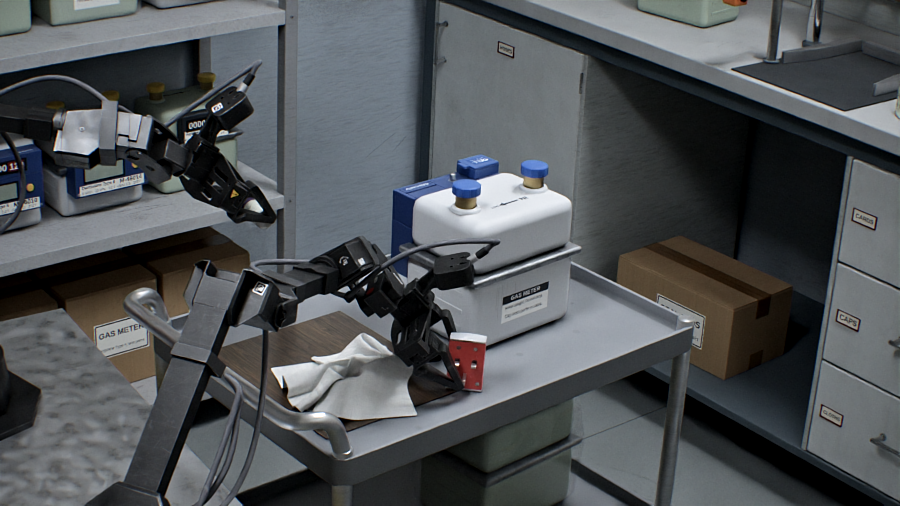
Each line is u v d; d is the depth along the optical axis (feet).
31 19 10.152
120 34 9.880
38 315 7.502
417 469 8.172
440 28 12.833
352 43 12.709
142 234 10.449
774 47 10.456
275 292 5.426
